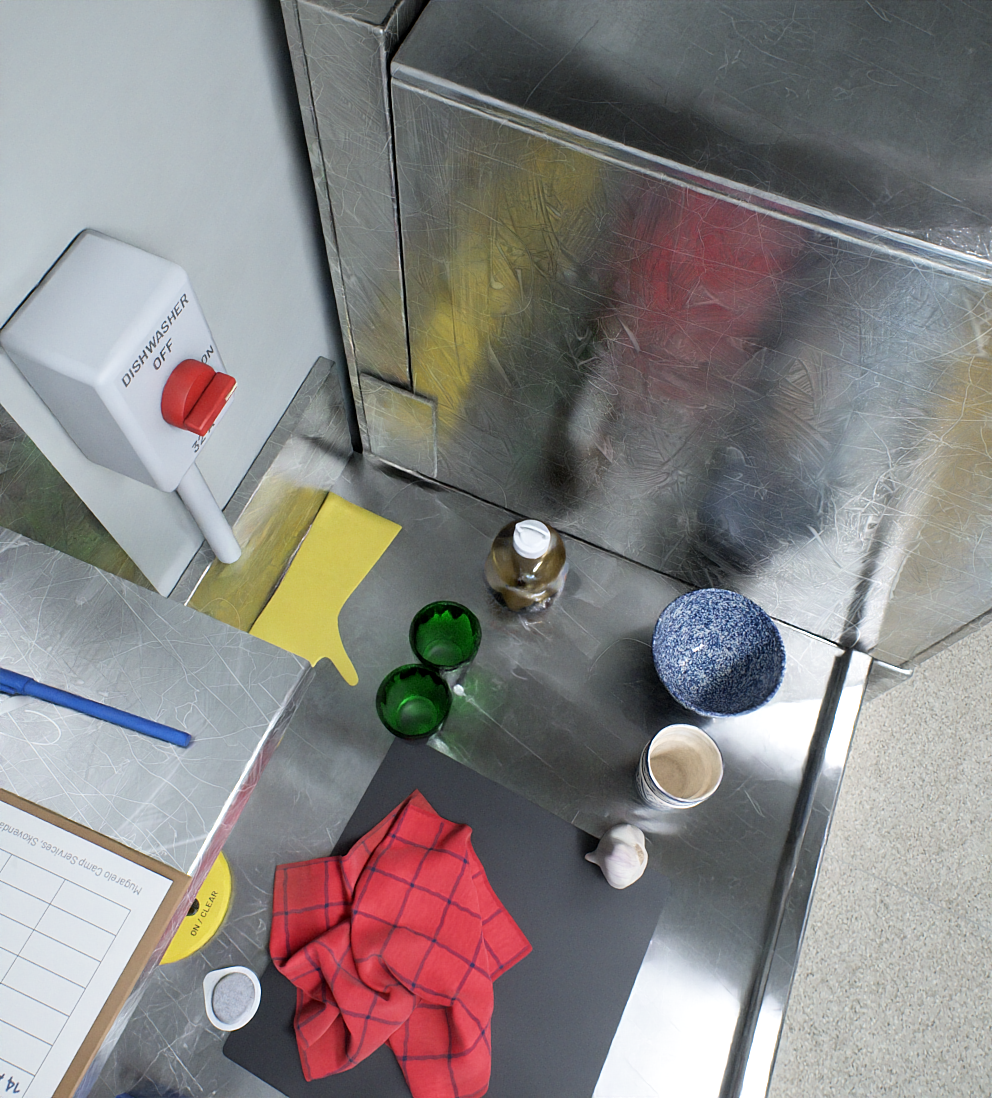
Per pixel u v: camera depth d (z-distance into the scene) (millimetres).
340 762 1044
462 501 1186
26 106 522
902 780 1957
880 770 1964
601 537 1135
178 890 517
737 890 1003
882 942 1829
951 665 2065
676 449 905
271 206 809
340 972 918
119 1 559
